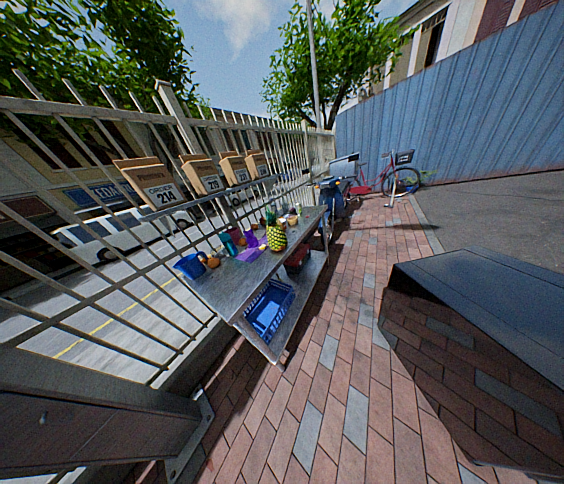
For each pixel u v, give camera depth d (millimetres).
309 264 1486
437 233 1649
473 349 399
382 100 2657
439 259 589
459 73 2097
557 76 1752
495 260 517
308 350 986
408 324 646
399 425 631
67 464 437
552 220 1350
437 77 2210
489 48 1881
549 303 373
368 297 1201
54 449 413
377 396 720
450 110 2318
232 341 1204
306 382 843
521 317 365
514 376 327
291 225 1054
